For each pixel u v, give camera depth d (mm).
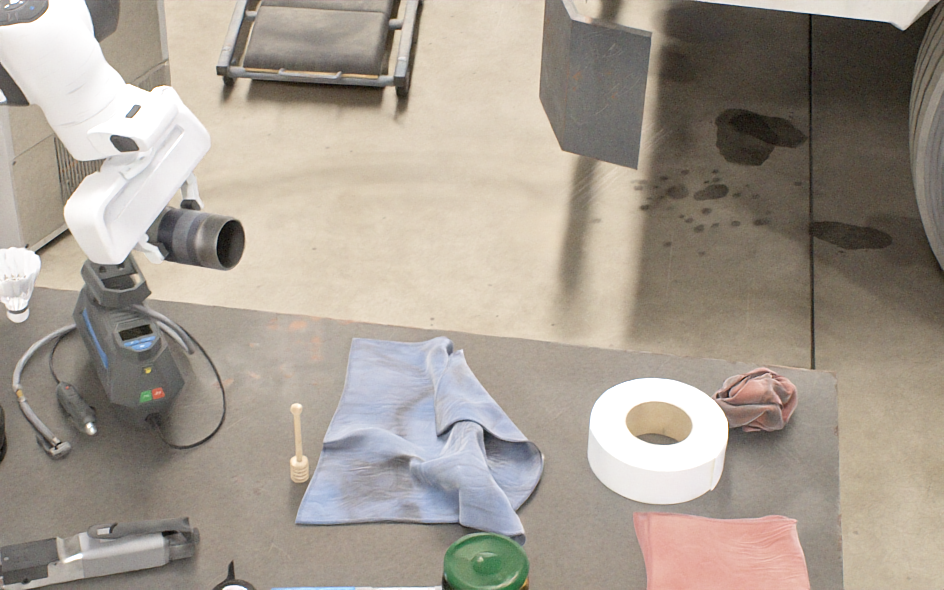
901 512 3369
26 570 2012
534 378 2319
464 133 4282
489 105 4374
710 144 4264
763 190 4128
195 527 2111
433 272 3880
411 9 4503
